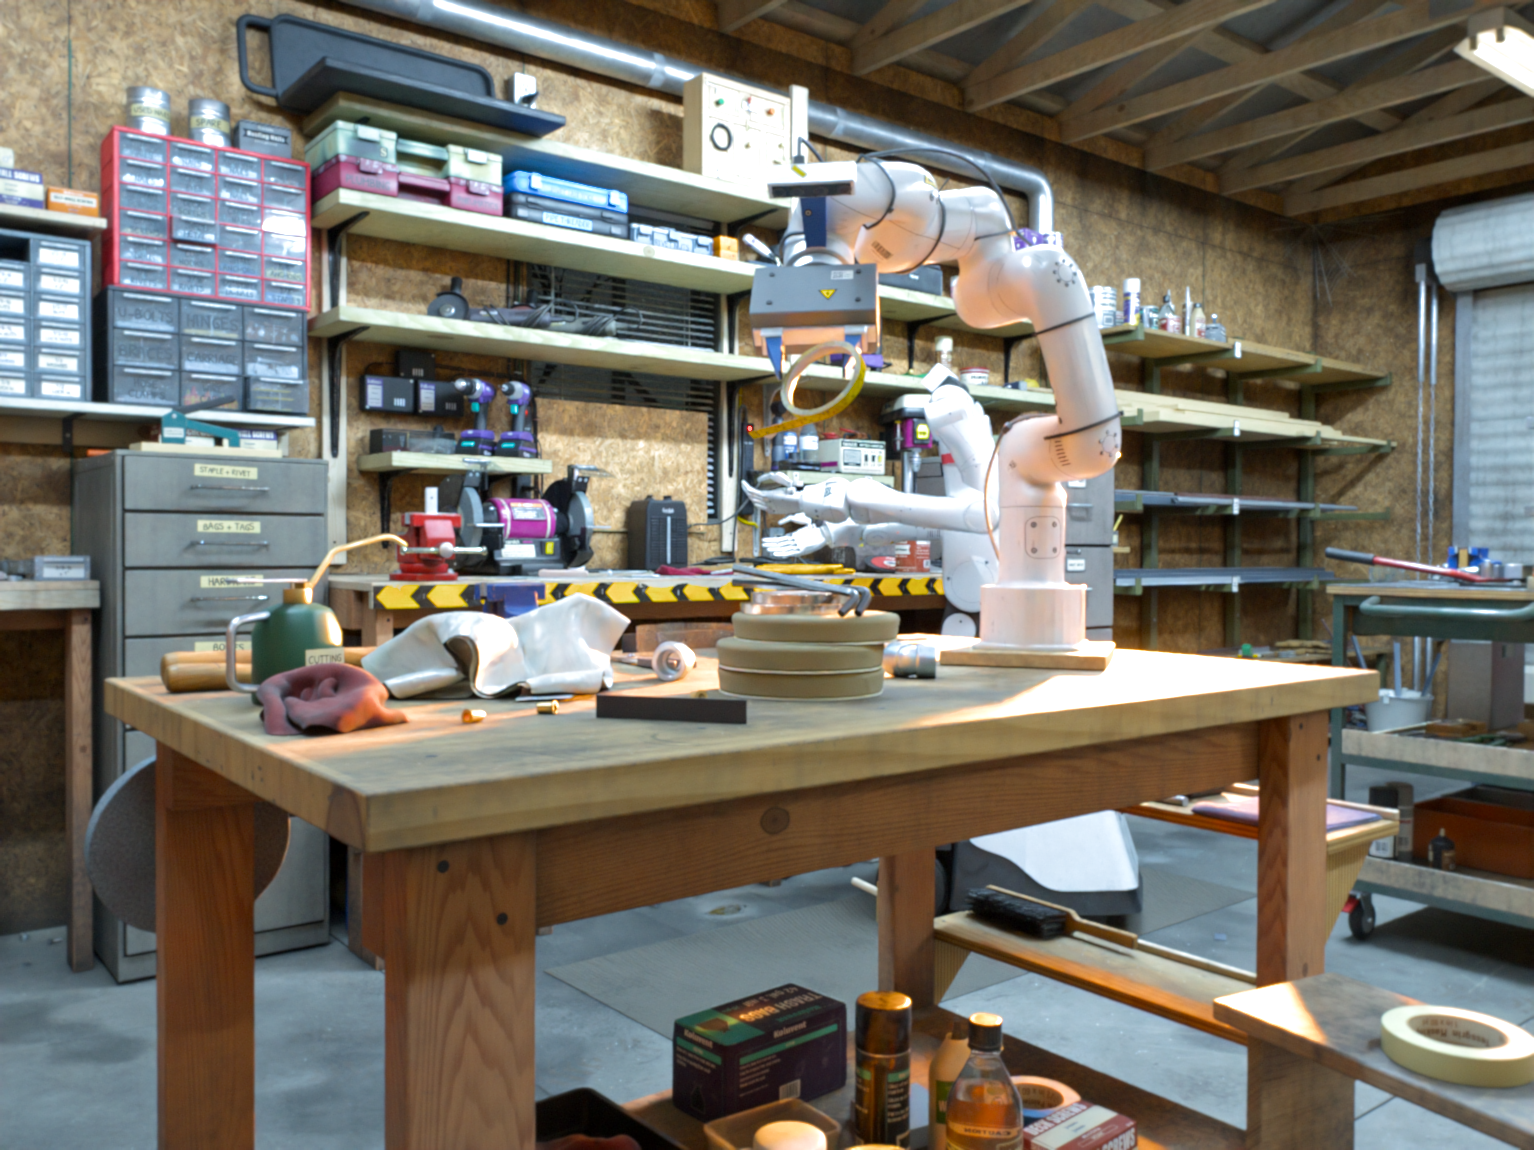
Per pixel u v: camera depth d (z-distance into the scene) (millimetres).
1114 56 4399
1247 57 5193
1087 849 2986
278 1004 2526
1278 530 6490
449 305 3485
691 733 926
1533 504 5797
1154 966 1777
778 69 4366
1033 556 1499
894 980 1897
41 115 2972
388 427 3515
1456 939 2992
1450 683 3264
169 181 3130
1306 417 6545
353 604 2770
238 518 2737
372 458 3366
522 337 3435
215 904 1284
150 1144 1933
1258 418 5756
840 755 918
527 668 1211
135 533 2610
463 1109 779
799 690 1126
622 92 3973
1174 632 5923
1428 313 6192
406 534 2826
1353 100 4946
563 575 3185
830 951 2869
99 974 2696
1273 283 6416
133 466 2605
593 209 3576
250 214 3210
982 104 4881
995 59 4824
